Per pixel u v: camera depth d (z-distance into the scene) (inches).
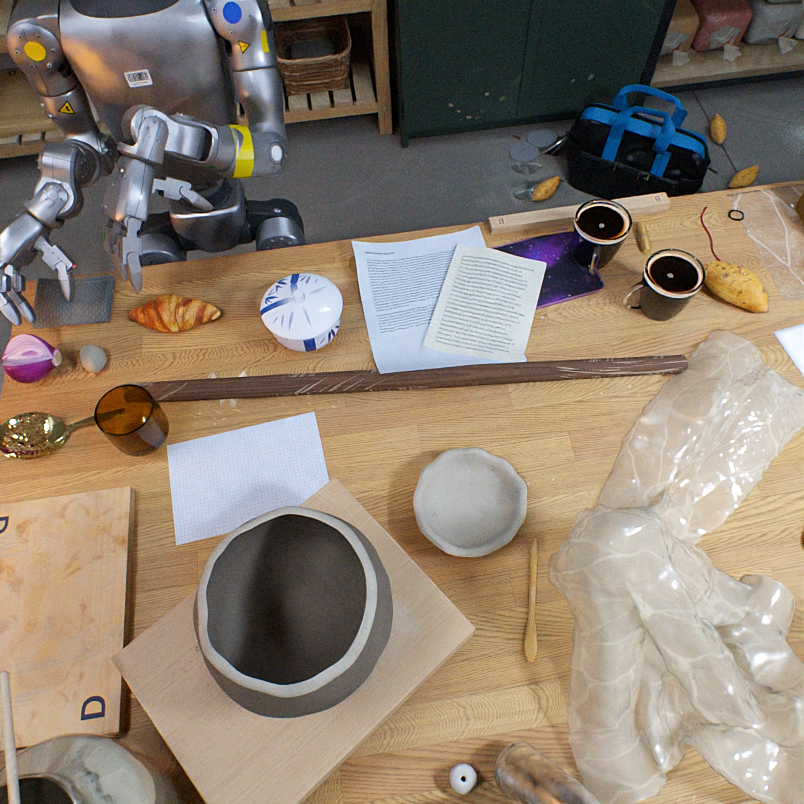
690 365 39.17
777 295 41.45
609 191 86.99
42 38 36.28
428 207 88.35
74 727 30.36
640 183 84.68
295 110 89.76
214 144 36.87
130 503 35.47
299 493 36.13
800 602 32.77
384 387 38.20
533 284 42.23
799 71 93.84
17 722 30.52
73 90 39.57
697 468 35.64
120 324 41.77
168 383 38.28
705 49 93.44
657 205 44.45
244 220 49.24
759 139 92.64
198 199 37.96
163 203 89.99
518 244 43.83
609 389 38.65
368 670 24.80
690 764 29.64
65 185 37.85
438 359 39.32
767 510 35.00
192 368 40.10
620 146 83.79
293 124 96.66
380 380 38.02
